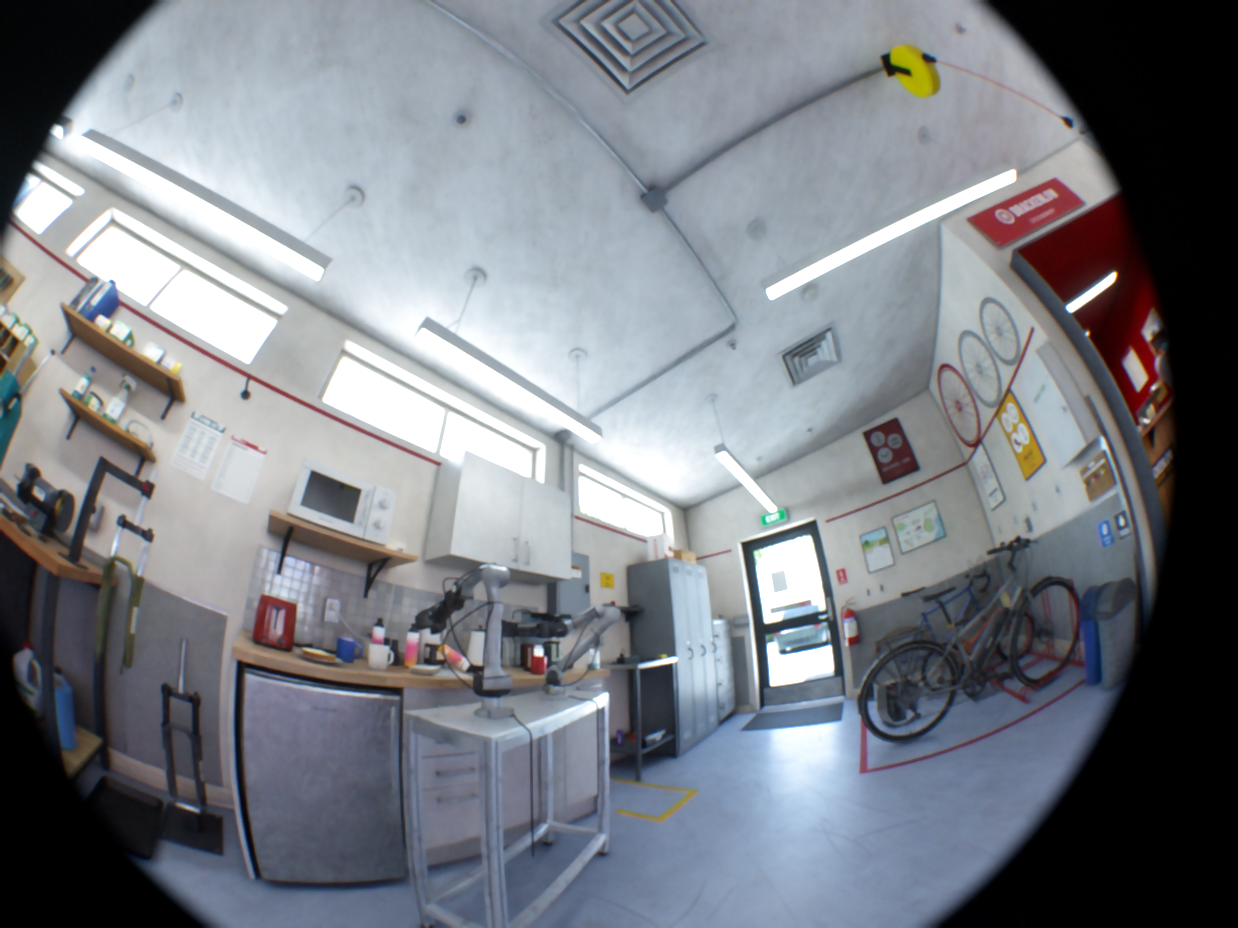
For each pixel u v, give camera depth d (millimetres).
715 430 3218
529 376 2503
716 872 578
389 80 859
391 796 693
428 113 1041
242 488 1185
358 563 1530
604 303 2034
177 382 894
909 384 2732
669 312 2104
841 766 1096
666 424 3090
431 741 944
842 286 1863
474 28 725
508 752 1128
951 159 841
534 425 2977
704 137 1202
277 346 1515
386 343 2116
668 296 2003
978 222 973
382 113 985
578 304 2030
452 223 1532
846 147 1081
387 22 610
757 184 1378
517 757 1141
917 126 788
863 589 2704
